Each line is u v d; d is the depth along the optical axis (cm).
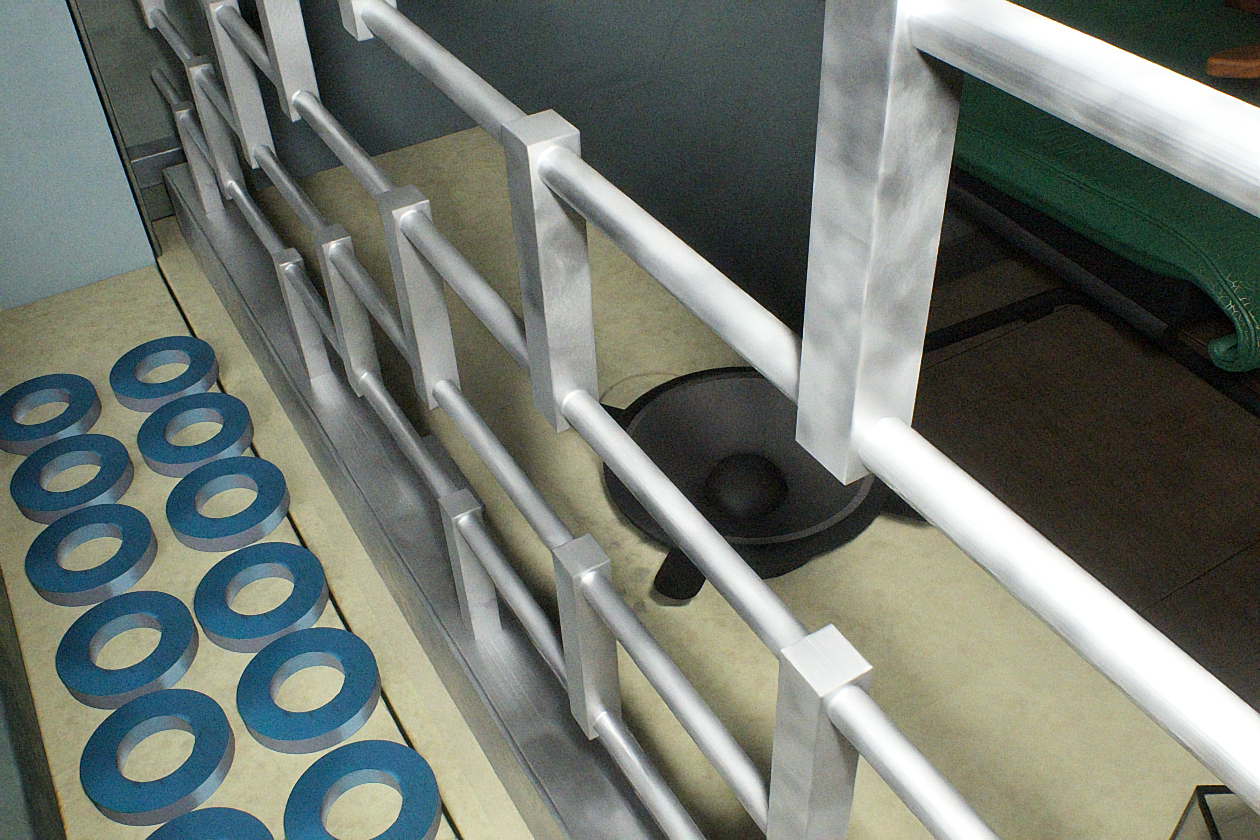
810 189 150.2
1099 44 11.0
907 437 16.3
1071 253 107.3
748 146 140.7
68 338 72.1
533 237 24.4
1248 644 121.9
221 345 70.9
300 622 53.0
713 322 19.2
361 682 50.0
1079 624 13.9
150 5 64.4
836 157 14.4
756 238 150.1
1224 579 128.9
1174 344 157.1
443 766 47.9
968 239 171.2
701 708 28.0
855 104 13.7
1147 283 100.1
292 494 60.7
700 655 51.8
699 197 141.2
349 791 47.2
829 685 20.5
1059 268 109.5
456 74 26.2
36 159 71.0
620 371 67.5
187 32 76.9
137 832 46.1
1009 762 47.0
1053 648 51.3
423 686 51.0
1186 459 143.9
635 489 25.2
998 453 145.9
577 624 32.3
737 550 49.7
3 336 72.6
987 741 47.8
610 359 68.4
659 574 49.3
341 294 46.0
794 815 23.4
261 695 49.7
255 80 49.6
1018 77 11.6
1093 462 144.1
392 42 28.5
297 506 60.0
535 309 25.9
